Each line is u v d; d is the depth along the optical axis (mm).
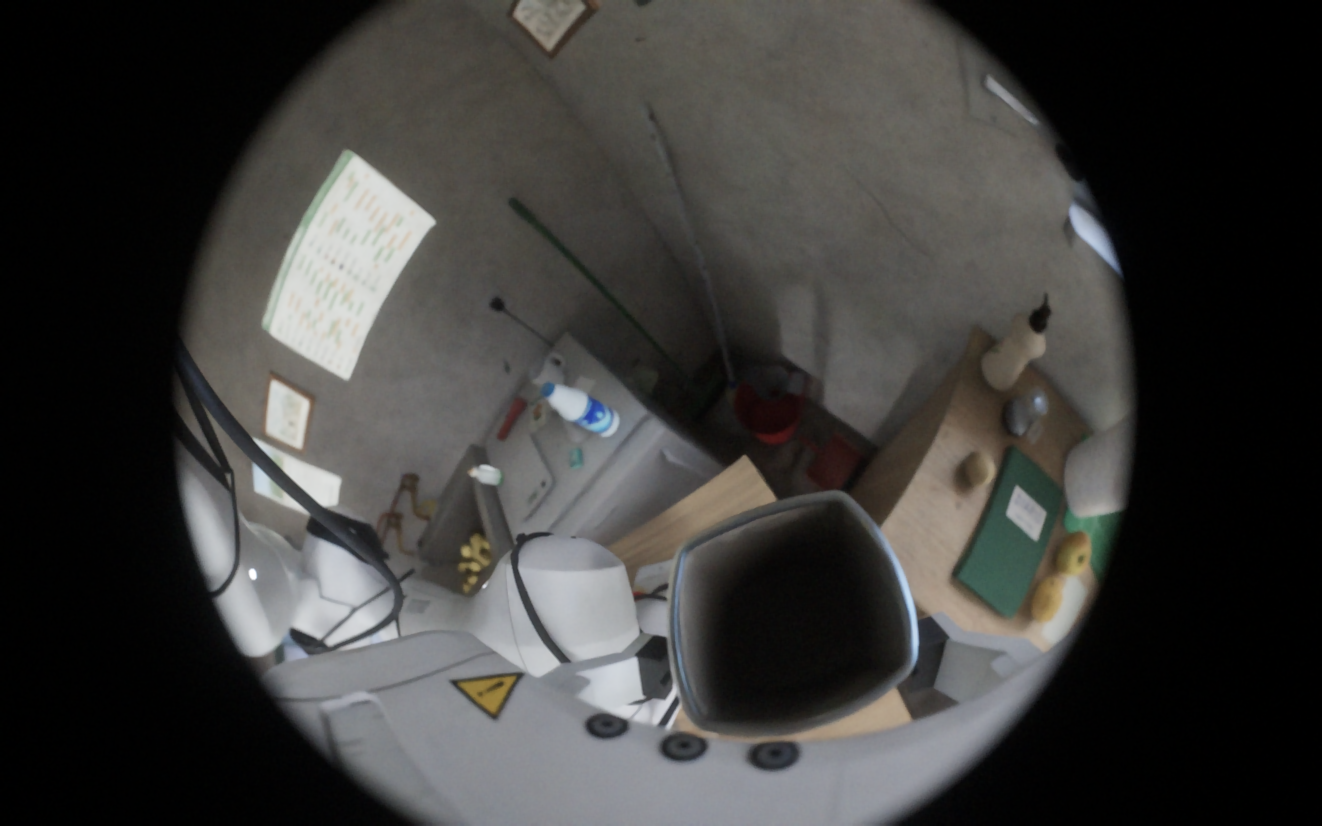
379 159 286
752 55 179
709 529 83
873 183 257
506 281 733
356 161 239
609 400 674
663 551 464
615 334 1110
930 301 330
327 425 496
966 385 249
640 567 470
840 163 272
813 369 960
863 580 75
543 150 556
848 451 1027
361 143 217
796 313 761
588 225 786
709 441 1401
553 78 388
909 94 92
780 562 126
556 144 563
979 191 114
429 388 731
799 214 439
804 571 133
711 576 107
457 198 501
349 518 169
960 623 133
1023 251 100
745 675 100
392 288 509
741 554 104
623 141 556
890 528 259
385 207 377
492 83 334
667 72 281
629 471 578
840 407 1012
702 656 73
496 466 830
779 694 76
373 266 436
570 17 173
